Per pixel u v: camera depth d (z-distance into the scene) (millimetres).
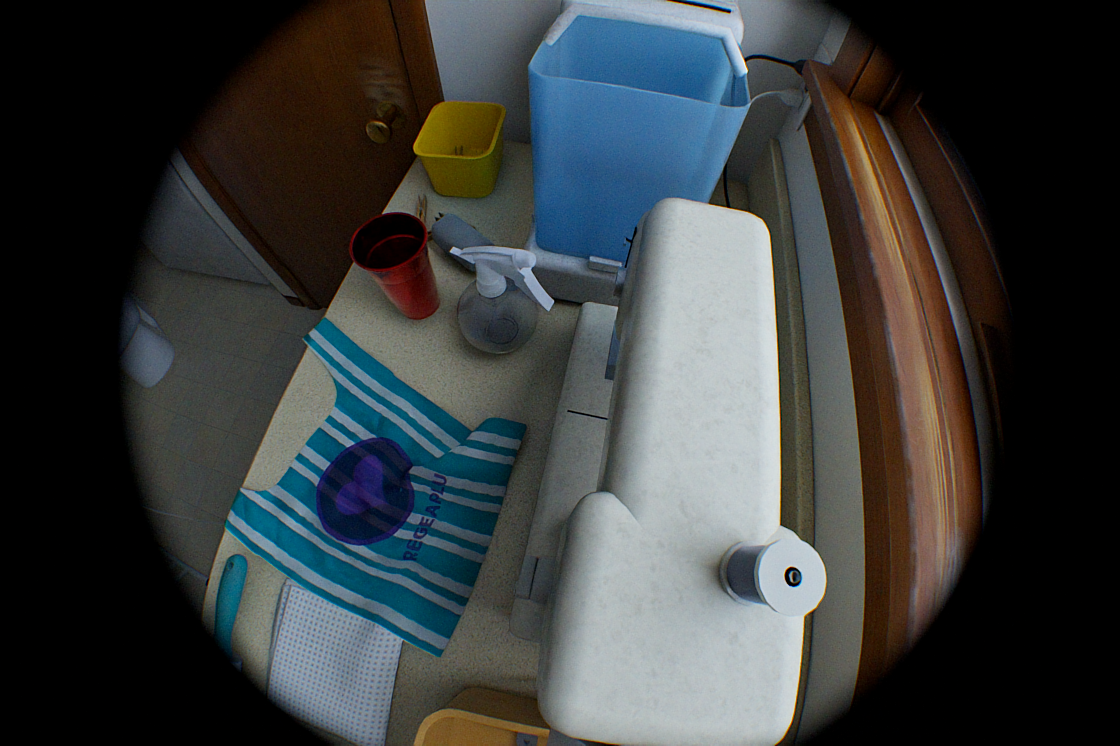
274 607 380
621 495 198
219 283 1653
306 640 363
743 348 232
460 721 343
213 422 1370
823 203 420
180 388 1422
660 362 227
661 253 266
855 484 309
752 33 493
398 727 338
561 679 160
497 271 404
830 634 286
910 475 212
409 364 514
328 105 728
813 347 422
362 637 365
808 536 343
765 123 610
